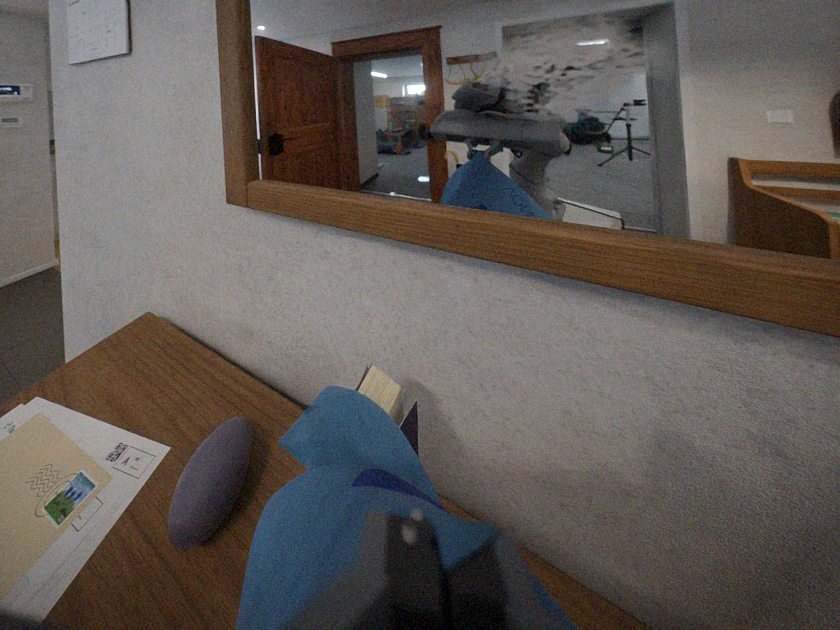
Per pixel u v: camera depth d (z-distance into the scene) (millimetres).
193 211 416
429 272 248
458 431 238
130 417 298
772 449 157
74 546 210
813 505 150
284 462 256
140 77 483
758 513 159
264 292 347
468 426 234
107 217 555
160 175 458
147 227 481
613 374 189
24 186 1478
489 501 228
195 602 185
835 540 147
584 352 196
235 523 219
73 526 220
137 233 498
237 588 190
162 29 447
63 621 180
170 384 332
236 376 339
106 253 560
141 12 477
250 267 359
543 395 208
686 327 172
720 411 166
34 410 308
